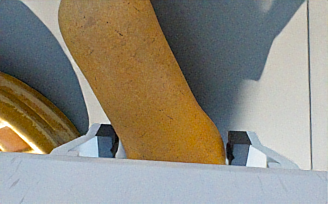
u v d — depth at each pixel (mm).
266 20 149
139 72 124
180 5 152
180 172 110
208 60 167
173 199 97
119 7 116
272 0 143
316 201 98
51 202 95
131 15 118
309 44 155
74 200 96
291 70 162
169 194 99
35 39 178
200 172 111
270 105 176
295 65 160
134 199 97
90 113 203
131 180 106
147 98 128
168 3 152
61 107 205
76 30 118
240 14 149
